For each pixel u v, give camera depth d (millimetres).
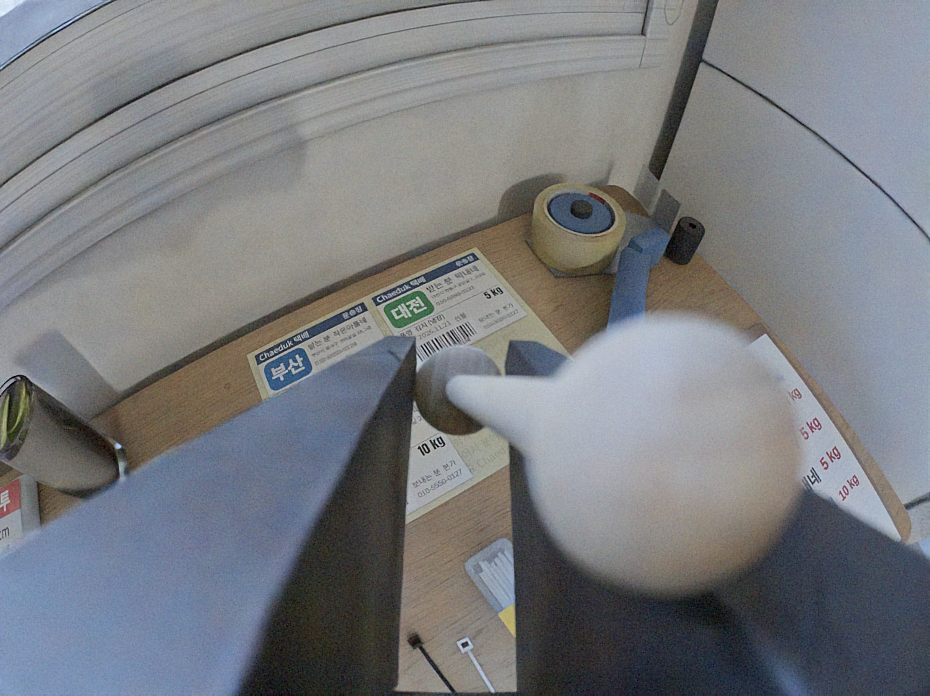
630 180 614
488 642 274
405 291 442
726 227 524
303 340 408
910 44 187
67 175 207
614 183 598
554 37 348
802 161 375
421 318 424
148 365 383
